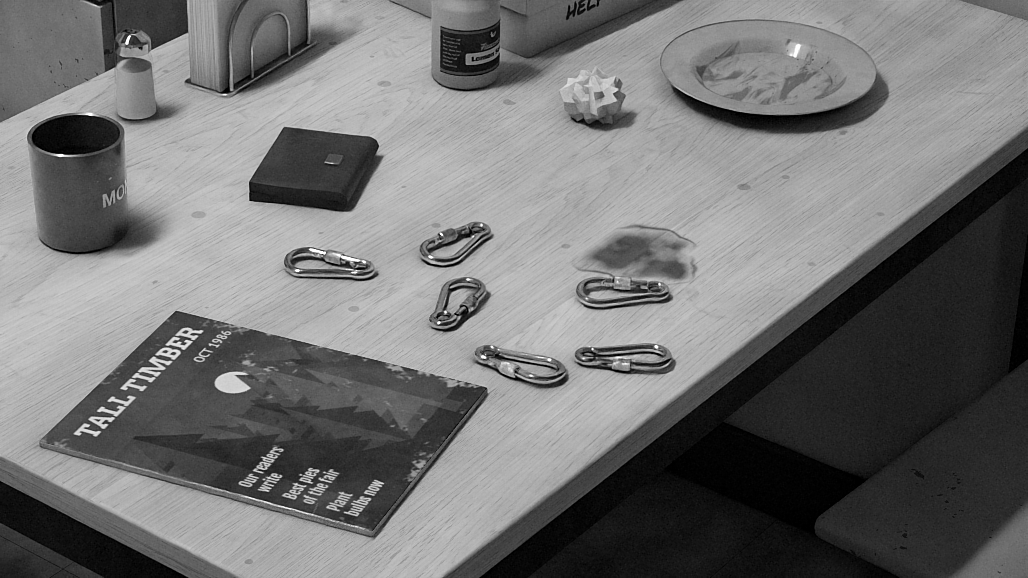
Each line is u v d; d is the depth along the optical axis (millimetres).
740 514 3149
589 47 2570
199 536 1855
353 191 2282
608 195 2307
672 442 2116
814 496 3091
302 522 1872
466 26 2444
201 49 2448
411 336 2095
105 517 1889
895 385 2963
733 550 3086
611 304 2136
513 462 1943
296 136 2351
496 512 1887
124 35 2374
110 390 2007
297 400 2000
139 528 1869
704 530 3119
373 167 2344
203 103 2448
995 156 2398
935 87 2507
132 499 1893
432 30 2473
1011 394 2566
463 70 2468
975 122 2444
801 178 2341
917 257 2406
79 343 2076
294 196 2272
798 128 2426
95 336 2086
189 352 2057
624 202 2296
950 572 2312
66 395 2011
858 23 2631
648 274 2188
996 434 2504
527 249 2220
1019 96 2493
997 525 2375
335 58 2538
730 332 2110
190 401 1996
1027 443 2492
